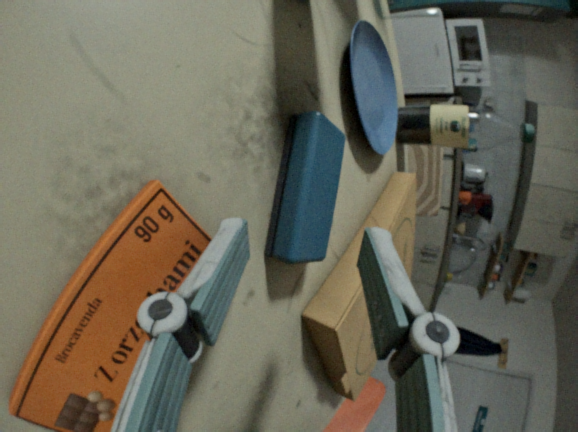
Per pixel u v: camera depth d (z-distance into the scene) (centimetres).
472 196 162.3
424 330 5.8
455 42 100.1
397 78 40.3
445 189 144.2
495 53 106.4
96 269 7.7
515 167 137.0
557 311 123.8
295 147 16.2
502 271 179.4
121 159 8.9
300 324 23.0
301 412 28.2
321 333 22.5
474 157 159.8
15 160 5.0
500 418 87.0
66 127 6.6
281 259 16.0
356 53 23.9
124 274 8.7
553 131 86.5
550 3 38.7
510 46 94.7
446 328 5.7
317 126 15.5
